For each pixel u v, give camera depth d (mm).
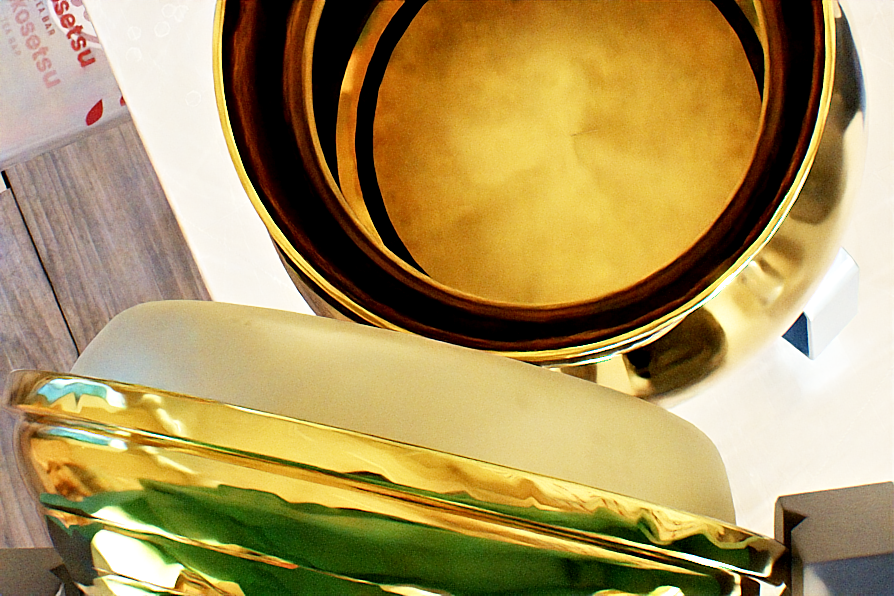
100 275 1484
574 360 187
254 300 622
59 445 142
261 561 132
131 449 136
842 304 518
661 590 135
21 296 1491
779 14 199
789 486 572
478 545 129
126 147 1511
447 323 193
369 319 190
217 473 132
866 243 589
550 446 135
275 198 195
